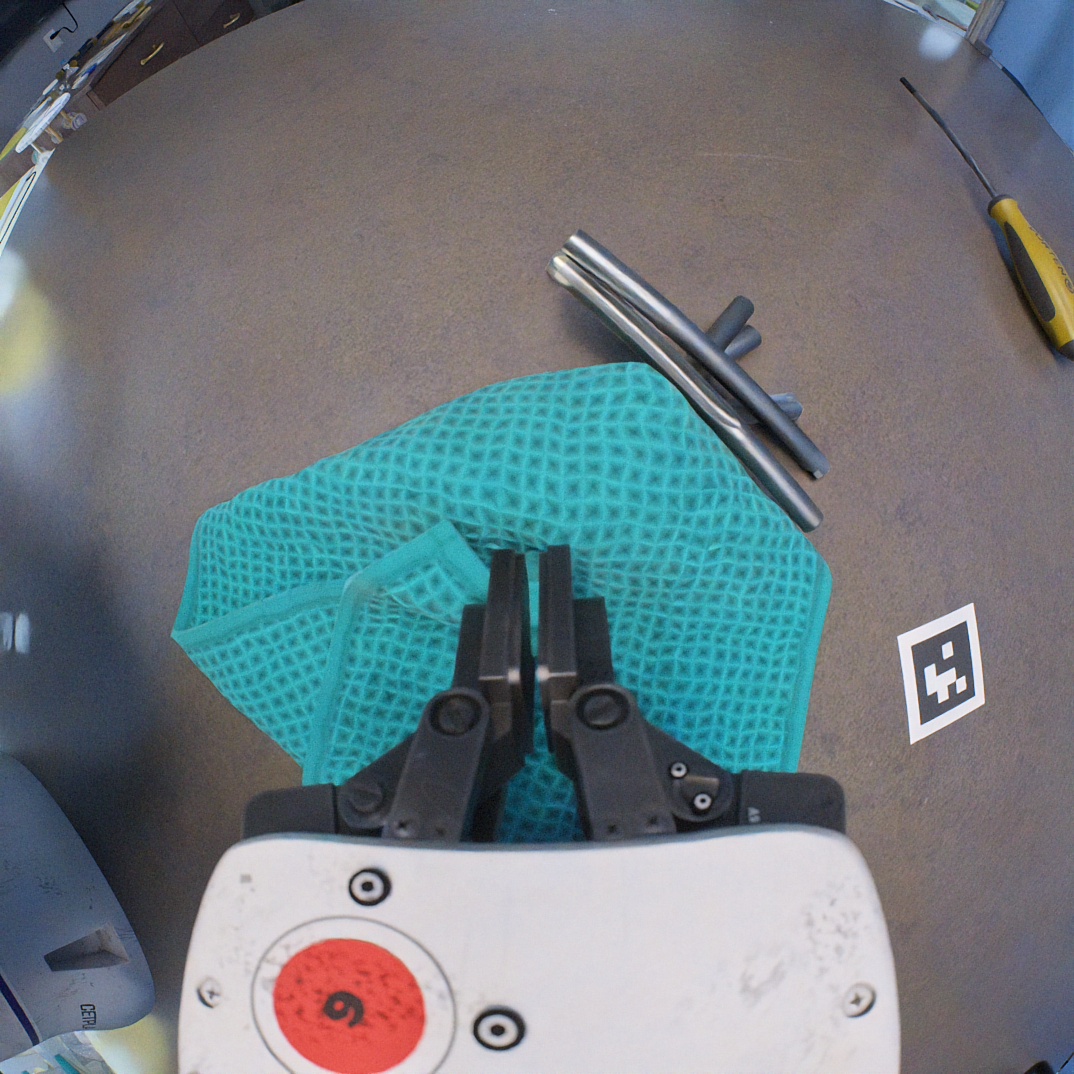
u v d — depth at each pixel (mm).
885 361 190
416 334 201
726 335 177
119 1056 141
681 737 171
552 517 147
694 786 80
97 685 187
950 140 212
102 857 174
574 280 157
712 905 53
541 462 150
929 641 173
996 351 189
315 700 170
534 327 198
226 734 182
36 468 207
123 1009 127
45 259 237
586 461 149
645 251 202
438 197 211
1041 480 178
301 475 165
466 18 241
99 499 200
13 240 253
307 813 83
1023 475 179
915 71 227
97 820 177
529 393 162
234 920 52
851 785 167
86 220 237
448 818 75
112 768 181
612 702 93
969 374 188
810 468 178
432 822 75
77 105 519
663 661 175
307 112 231
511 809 150
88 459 204
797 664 172
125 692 186
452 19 242
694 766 84
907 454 184
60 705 186
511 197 209
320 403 199
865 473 184
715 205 204
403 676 172
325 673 167
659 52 226
